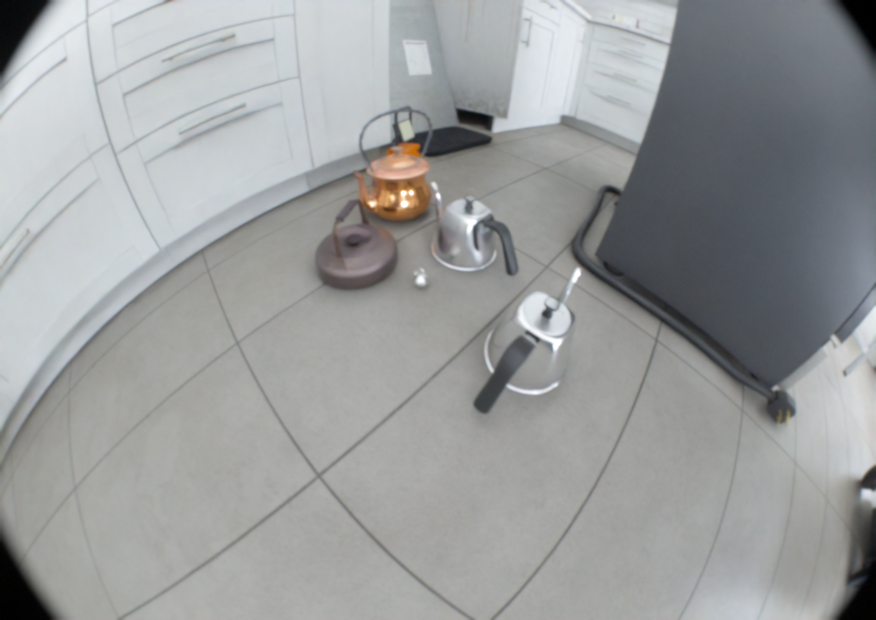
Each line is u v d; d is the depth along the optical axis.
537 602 0.221
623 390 0.432
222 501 0.269
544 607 0.215
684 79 0.266
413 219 0.728
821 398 0.348
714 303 0.441
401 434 0.378
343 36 0.513
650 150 0.398
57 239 0.200
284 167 0.654
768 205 0.262
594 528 0.286
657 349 0.492
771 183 0.238
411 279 0.580
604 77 1.349
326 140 0.701
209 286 0.540
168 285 0.535
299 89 0.538
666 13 0.915
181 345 0.429
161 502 0.231
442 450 0.367
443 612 0.216
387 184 0.627
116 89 0.177
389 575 0.247
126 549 0.140
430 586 0.241
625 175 1.187
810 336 0.253
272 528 0.264
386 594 0.229
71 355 0.323
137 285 0.492
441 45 1.182
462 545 0.280
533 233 0.720
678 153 0.359
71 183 0.187
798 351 0.287
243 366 0.421
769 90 0.150
